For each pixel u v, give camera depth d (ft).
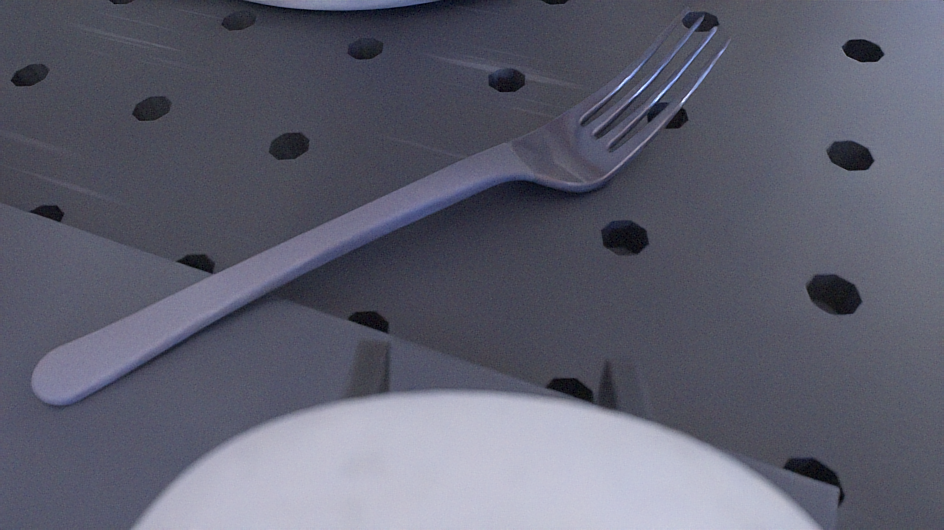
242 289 0.543
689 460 0.199
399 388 0.515
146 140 0.714
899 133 0.667
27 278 0.595
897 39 0.752
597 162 0.642
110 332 0.539
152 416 0.511
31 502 0.477
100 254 0.607
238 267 0.556
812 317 0.550
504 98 0.726
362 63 0.773
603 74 0.741
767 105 0.700
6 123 0.741
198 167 0.686
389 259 0.605
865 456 0.482
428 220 0.630
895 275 0.570
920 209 0.610
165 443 0.498
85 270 0.597
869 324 0.544
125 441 0.500
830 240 0.594
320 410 0.218
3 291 0.588
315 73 0.767
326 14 0.834
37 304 0.578
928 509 0.459
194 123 0.726
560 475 0.177
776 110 0.695
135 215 0.652
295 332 0.549
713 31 0.617
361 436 0.194
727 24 0.783
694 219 0.616
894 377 0.516
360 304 0.578
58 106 0.754
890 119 0.679
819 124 0.680
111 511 0.470
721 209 0.621
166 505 0.203
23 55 0.813
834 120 0.682
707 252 0.593
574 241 0.607
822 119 0.684
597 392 0.520
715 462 0.205
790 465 0.495
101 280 0.590
